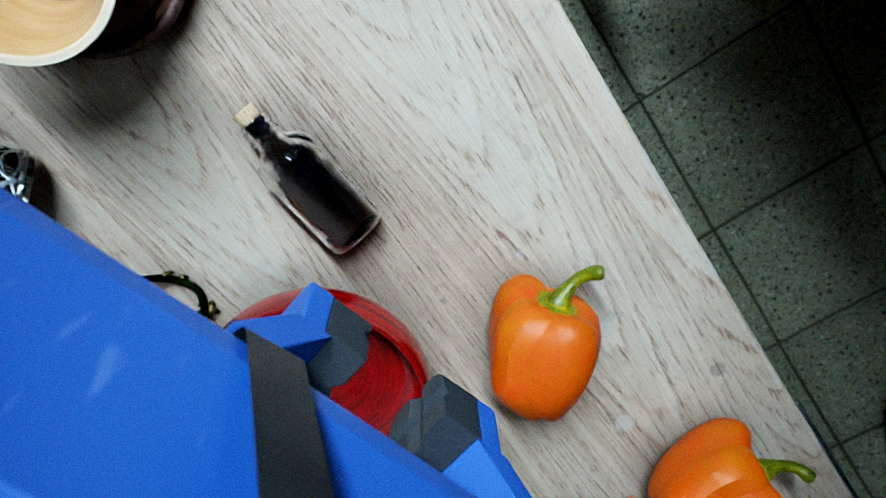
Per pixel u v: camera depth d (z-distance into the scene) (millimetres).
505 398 471
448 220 490
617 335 528
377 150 470
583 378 457
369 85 454
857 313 1532
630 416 556
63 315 78
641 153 476
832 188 1423
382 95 456
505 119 464
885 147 1394
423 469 104
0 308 73
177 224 486
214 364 89
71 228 485
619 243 500
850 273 1495
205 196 479
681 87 1337
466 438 144
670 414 557
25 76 447
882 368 1585
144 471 71
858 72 1338
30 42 358
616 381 544
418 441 147
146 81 449
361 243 495
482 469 141
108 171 471
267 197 480
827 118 1369
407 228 491
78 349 76
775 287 1503
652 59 1316
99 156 467
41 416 67
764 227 1450
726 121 1365
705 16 1291
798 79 1339
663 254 504
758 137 1379
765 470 526
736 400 553
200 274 500
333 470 90
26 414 67
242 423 85
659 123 1362
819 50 1320
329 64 448
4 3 370
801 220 1447
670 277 511
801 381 1594
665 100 1346
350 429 98
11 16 368
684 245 502
